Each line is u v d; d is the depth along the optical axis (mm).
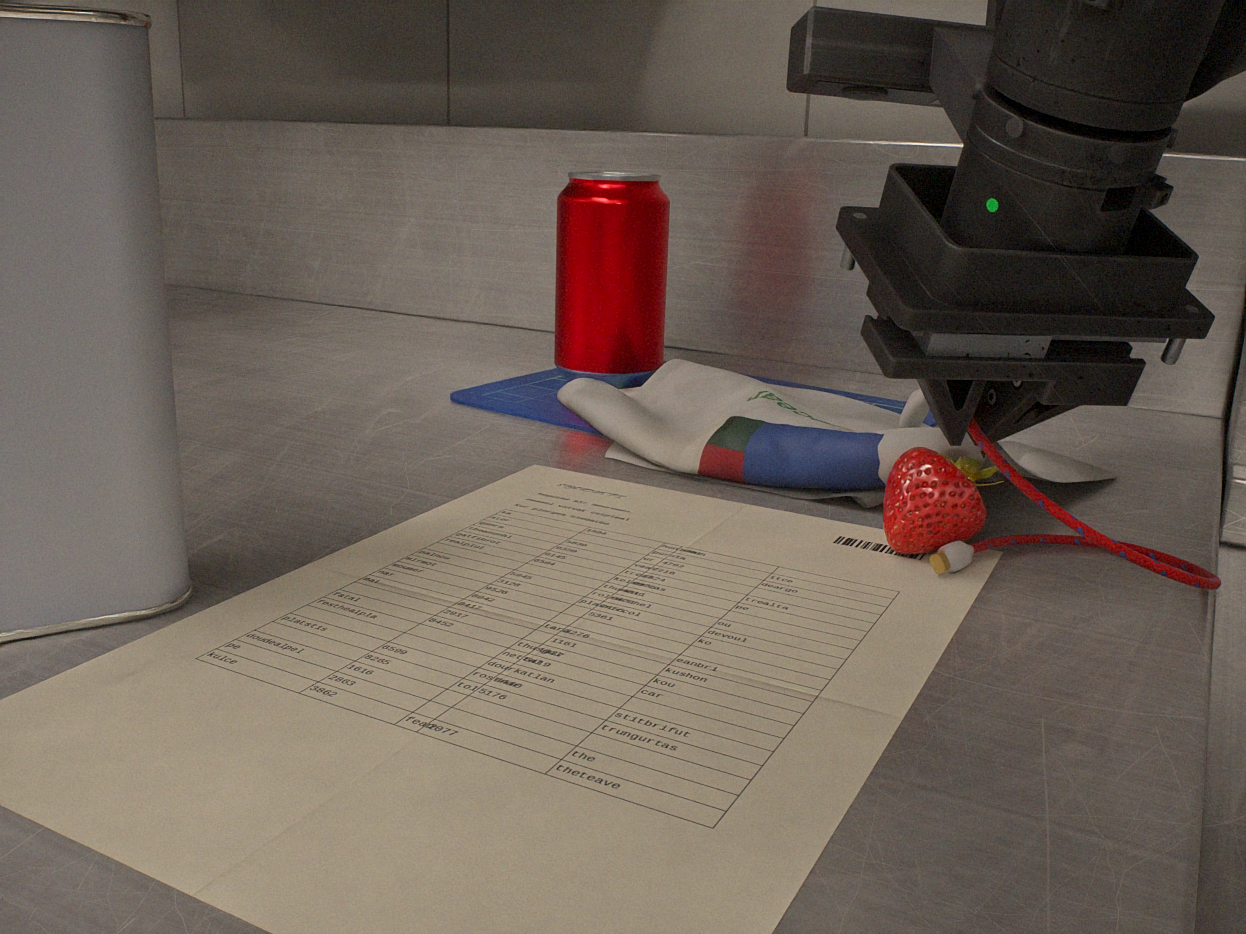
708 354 801
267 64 981
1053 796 271
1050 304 344
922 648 348
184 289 1023
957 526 415
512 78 873
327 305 958
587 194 637
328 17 939
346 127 908
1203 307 358
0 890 224
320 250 950
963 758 287
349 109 951
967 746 293
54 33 297
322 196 936
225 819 250
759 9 772
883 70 420
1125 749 293
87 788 260
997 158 333
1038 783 276
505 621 357
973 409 394
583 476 509
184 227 1018
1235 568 523
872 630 360
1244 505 546
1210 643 360
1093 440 604
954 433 401
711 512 467
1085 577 410
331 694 308
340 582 383
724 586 391
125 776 265
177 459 353
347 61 941
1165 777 280
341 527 435
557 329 673
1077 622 371
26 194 304
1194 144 670
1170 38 299
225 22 992
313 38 951
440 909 224
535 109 870
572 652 338
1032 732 300
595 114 847
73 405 324
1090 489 517
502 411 617
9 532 324
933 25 420
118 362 327
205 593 370
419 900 227
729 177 769
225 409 605
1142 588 402
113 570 342
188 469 500
